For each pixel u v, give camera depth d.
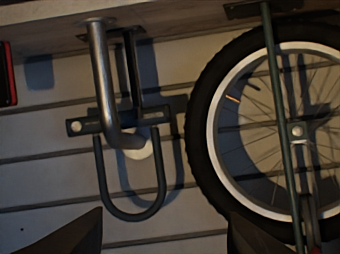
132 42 1.495
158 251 1.619
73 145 1.649
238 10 1.427
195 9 1.388
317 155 1.585
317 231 1.355
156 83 1.631
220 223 1.605
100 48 1.352
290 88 1.596
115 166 1.636
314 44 1.417
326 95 1.587
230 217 0.218
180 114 1.622
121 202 1.632
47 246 0.183
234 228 0.206
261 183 1.597
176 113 1.624
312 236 1.357
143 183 1.628
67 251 0.180
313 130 1.588
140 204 1.627
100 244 0.219
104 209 1.636
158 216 1.622
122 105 1.638
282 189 1.592
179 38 1.628
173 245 1.616
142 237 1.624
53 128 1.655
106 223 1.635
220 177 1.431
